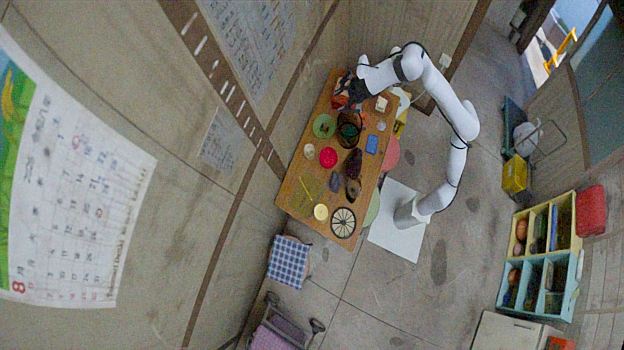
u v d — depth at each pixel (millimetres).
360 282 1568
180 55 387
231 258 980
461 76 1915
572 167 727
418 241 1568
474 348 1147
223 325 1118
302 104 1218
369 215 1308
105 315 303
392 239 1606
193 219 622
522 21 1700
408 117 1868
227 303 1087
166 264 536
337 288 1580
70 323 182
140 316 442
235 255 1014
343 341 1459
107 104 252
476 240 1482
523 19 1574
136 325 425
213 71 507
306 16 869
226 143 675
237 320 1344
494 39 2017
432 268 1502
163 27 315
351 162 1102
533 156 1399
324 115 1309
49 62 104
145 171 390
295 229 1744
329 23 1153
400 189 1699
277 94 898
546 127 1188
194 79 456
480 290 1355
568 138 804
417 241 1569
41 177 127
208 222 711
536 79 1764
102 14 176
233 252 982
